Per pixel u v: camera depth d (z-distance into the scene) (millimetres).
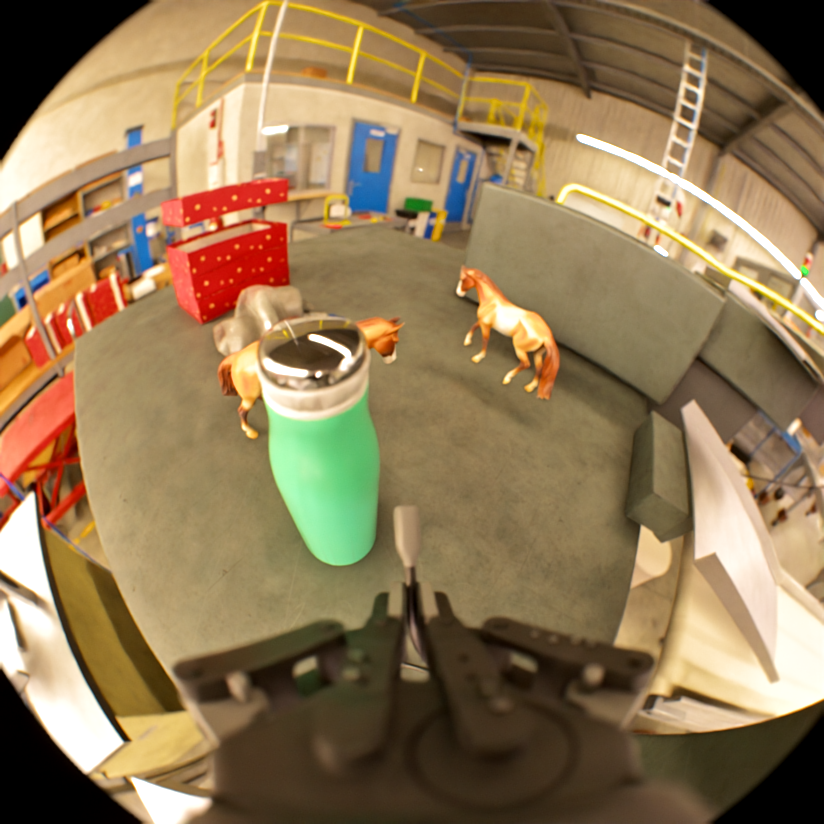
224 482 284
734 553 283
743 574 269
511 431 420
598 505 350
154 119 1733
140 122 1534
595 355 595
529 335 412
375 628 81
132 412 309
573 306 568
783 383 342
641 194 6714
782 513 1486
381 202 4043
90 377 325
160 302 534
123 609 418
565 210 463
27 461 439
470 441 394
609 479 385
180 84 1544
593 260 489
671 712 263
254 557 239
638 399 559
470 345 563
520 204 505
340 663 72
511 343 601
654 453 350
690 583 509
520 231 541
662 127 4558
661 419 415
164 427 309
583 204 1870
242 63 2096
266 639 63
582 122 6181
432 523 304
